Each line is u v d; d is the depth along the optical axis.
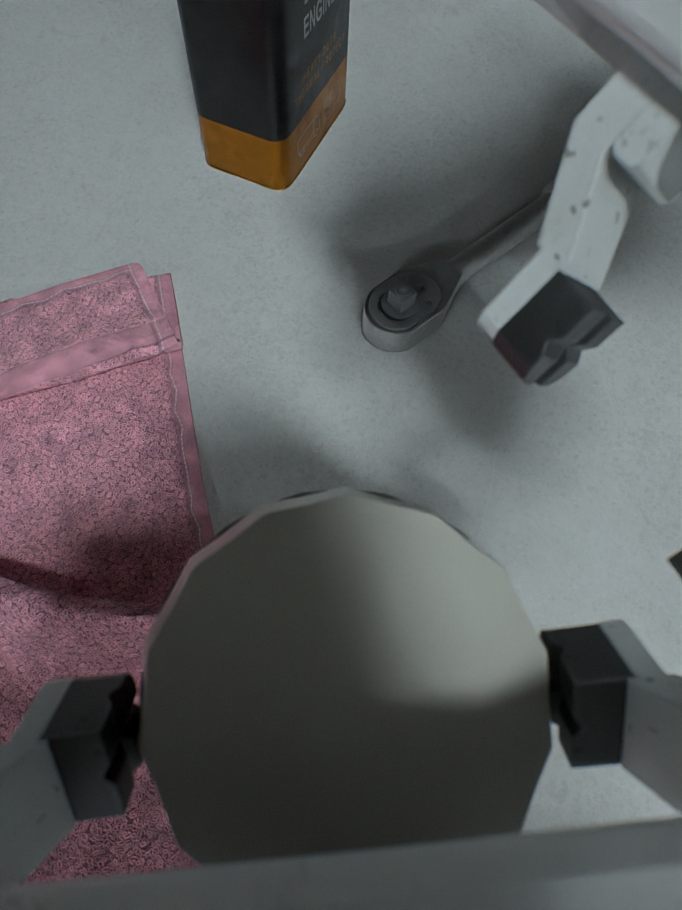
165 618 0.102
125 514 0.326
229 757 0.091
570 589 0.325
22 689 0.291
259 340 0.376
